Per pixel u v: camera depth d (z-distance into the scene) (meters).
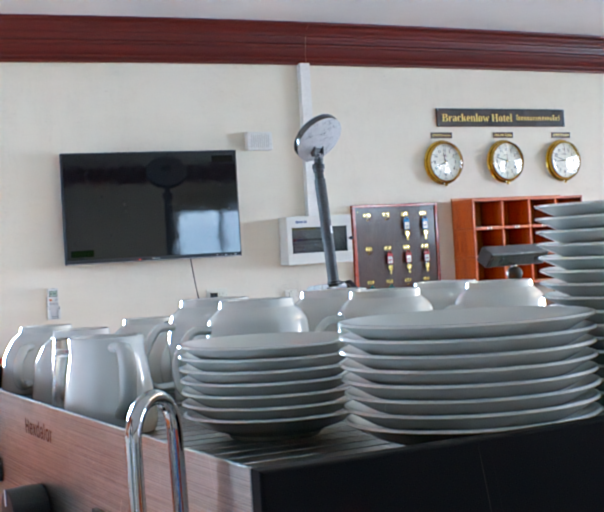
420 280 7.252
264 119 6.842
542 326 0.666
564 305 0.823
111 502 0.752
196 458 0.626
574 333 0.675
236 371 0.783
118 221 6.353
